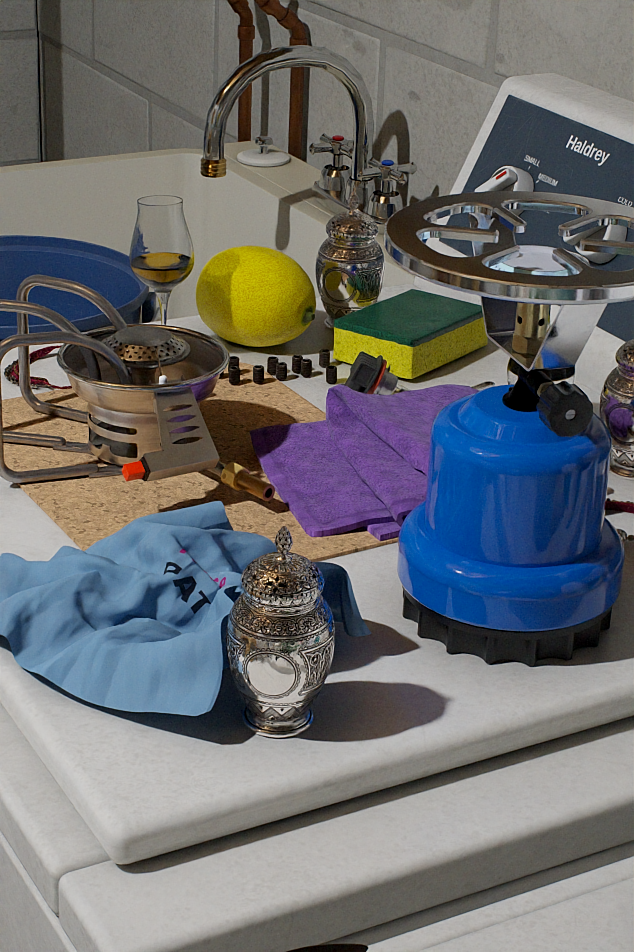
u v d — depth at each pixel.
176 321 1.379
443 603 0.936
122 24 2.553
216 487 1.114
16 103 2.876
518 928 0.788
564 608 0.926
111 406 1.098
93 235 2.077
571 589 0.924
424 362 1.286
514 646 0.941
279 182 2.003
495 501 0.913
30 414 1.204
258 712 0.869
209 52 2.325
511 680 0.928
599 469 0.923
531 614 0.923
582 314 0.869
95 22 2.637
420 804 0.867
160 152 2.095
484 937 0.782
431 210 0.931
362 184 1.882
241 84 1.772
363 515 1.069
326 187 1.927
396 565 1.036
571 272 0.865
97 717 0.883
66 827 0.841
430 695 0.912
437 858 0.833
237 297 1.293
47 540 1.048
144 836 0.808
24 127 2.899
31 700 0.895
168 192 2.105
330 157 2.095
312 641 0.846
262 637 0.842
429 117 1.895
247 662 0.850
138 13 2.498
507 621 0.925
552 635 0.934
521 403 0.930
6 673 0.918
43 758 0.871
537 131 1.457
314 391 1.264
